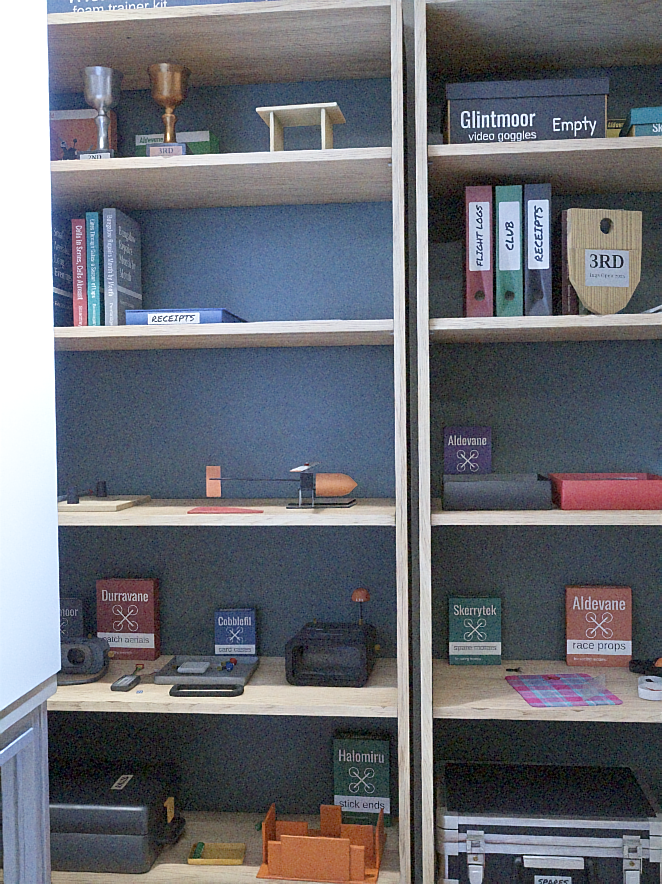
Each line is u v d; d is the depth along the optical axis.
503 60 1.797
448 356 1.886
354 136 1.890
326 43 1.704
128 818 1.694
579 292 1.597
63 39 1.671
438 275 1.883
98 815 1.699
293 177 1.689
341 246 1.900
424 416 1.564
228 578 1.946
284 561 1.933
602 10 1.579
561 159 1.591
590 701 1.606
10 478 1.144
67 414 1.969
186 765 1.968
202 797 1.967
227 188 1.764
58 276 1.785
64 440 1.972
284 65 1.808
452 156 1.564
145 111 1.932
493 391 1.879
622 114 1.837
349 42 1.701
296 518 1.604
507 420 1.878
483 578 1.893
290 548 1.931
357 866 1.654
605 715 1.562
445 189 1.793
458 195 1.844
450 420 1.890
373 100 1.884
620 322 1.539
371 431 1.906
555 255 1.764
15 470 1.158
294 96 1.900
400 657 1.582
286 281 1.914
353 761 1.886
